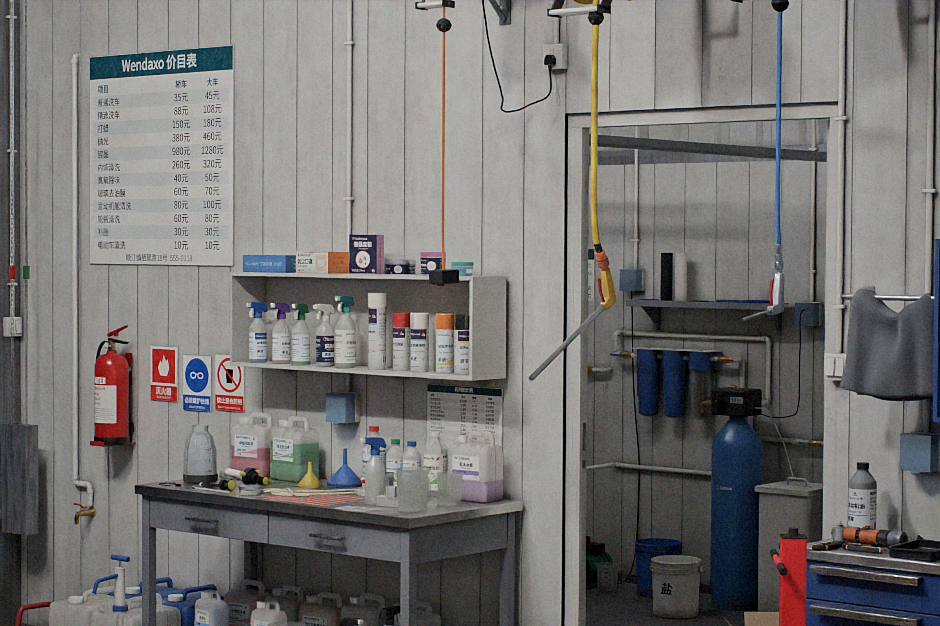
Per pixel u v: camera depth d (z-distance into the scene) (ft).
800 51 21.247
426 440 24.737
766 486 31.510
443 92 21.789
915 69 20.400
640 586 33.344
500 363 23.727
